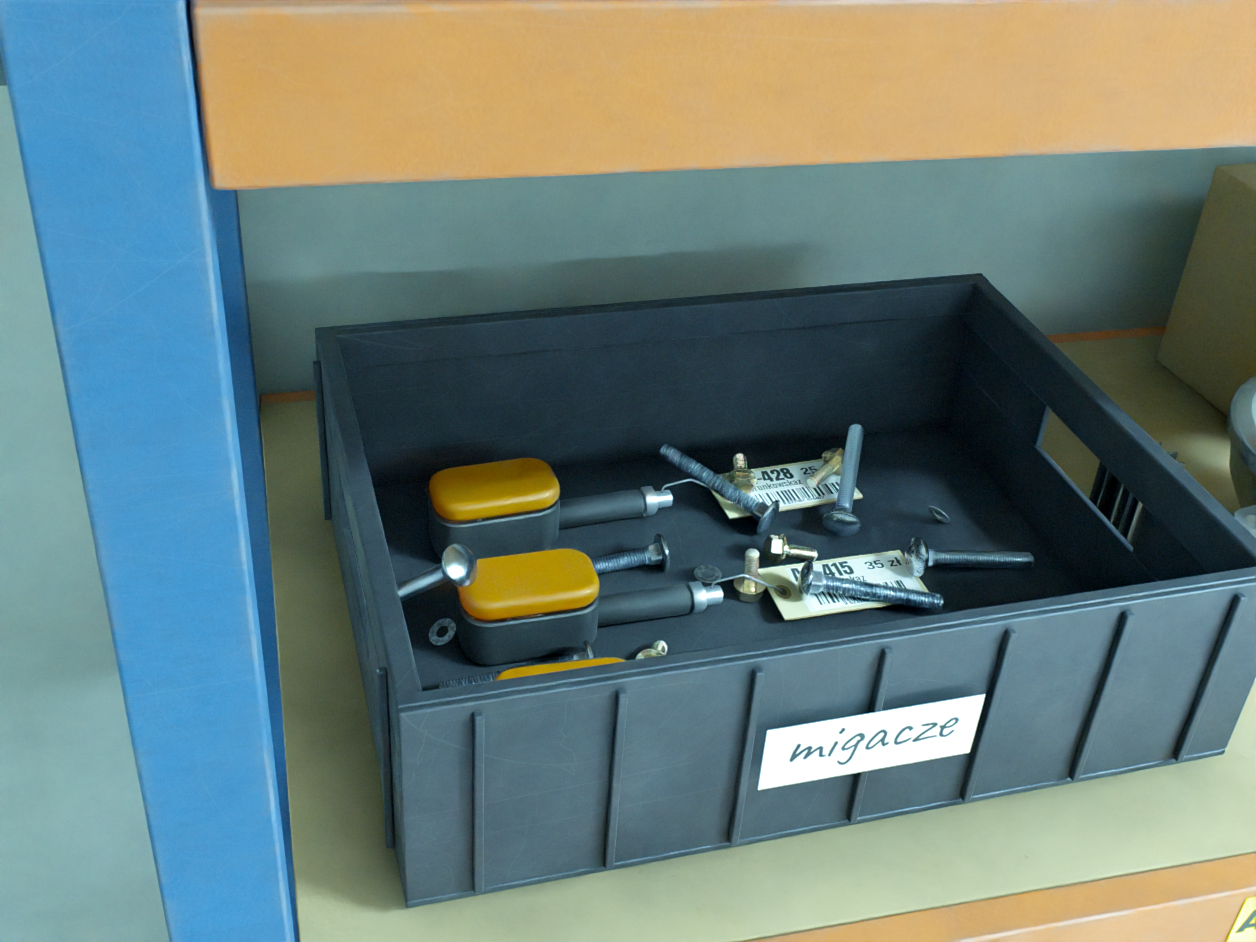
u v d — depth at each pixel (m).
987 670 0.612
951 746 0.627
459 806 0.569
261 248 0.905
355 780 0.663
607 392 0.839
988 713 0.623
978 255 1.042
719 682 0.570
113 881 1.188
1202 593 0.623
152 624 0.410
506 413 0.828
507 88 0.348
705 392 0.859
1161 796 0.684
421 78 0.341
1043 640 0.611
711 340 0.839
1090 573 0.786
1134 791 0.686
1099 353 1.044
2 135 0.828
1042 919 0.620
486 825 0.580
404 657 0.558
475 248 0.941
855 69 0.367
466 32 0.338
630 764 0.583
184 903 0.478
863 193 0.989
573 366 0.822
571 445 0.853
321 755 0.674
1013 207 1.026
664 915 0.610
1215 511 0.673
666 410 0.858
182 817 0.455
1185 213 1.066
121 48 0.319
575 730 0.563
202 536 0.397
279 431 0.897
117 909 1.208
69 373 0.360
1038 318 1.088
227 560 0.404
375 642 0.599
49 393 0.926
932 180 0.997
